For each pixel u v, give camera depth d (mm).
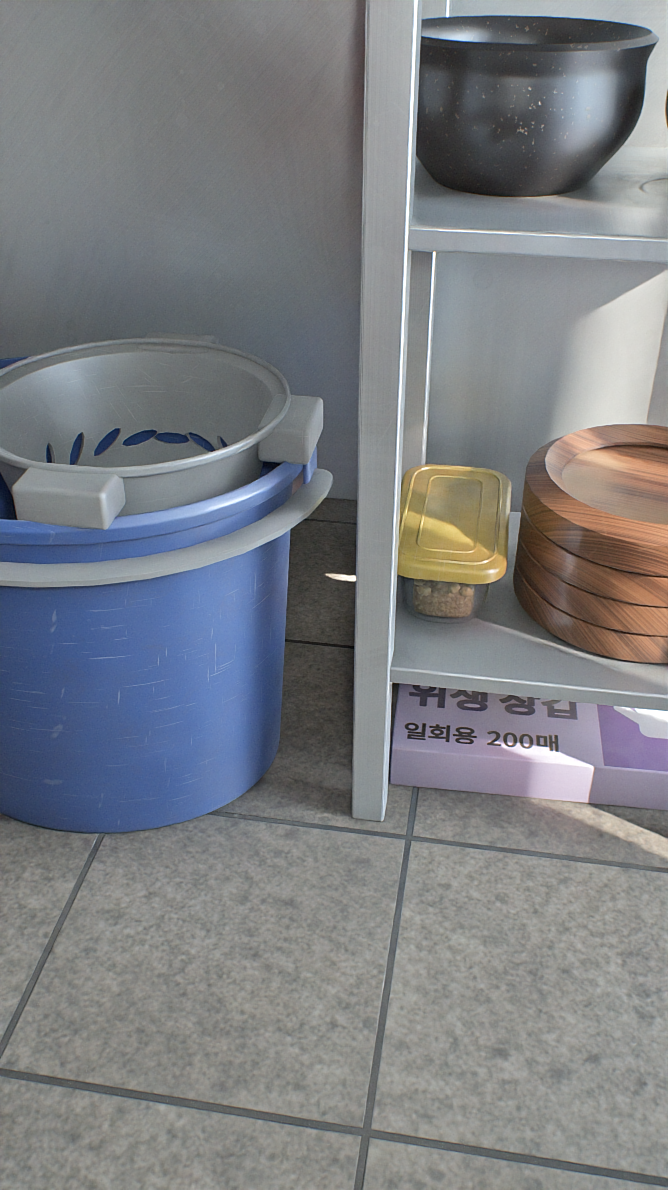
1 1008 587
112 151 708
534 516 637
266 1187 507
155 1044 569
